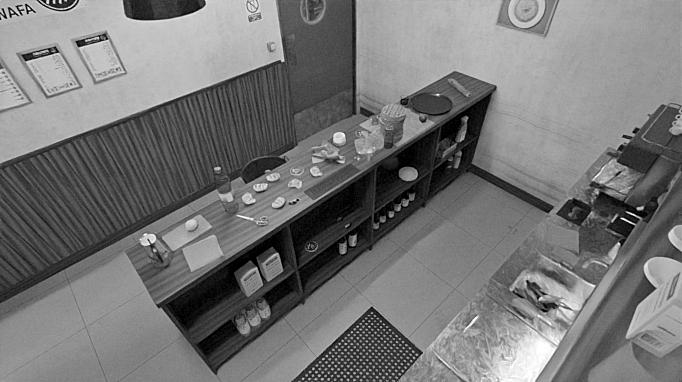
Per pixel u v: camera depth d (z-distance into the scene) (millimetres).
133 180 3188
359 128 2784
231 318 2482
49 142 2611
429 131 2769
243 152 3884
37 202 2748
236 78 3358
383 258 3152
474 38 3176
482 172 3833
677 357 910
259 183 2346
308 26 3677
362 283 2974
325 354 2547
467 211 3533
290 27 3538
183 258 1920
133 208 3327
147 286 1799
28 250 2882
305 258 2573
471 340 1691
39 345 2671
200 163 3592
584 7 2469
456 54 3388
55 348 2650
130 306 2884
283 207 2178
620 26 2373
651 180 2054
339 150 2540
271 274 2418
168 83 2977
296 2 3442
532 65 2918
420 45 3645
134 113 2910
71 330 2749
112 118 2820
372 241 3139
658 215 1260
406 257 3152
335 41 4028
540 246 2101
